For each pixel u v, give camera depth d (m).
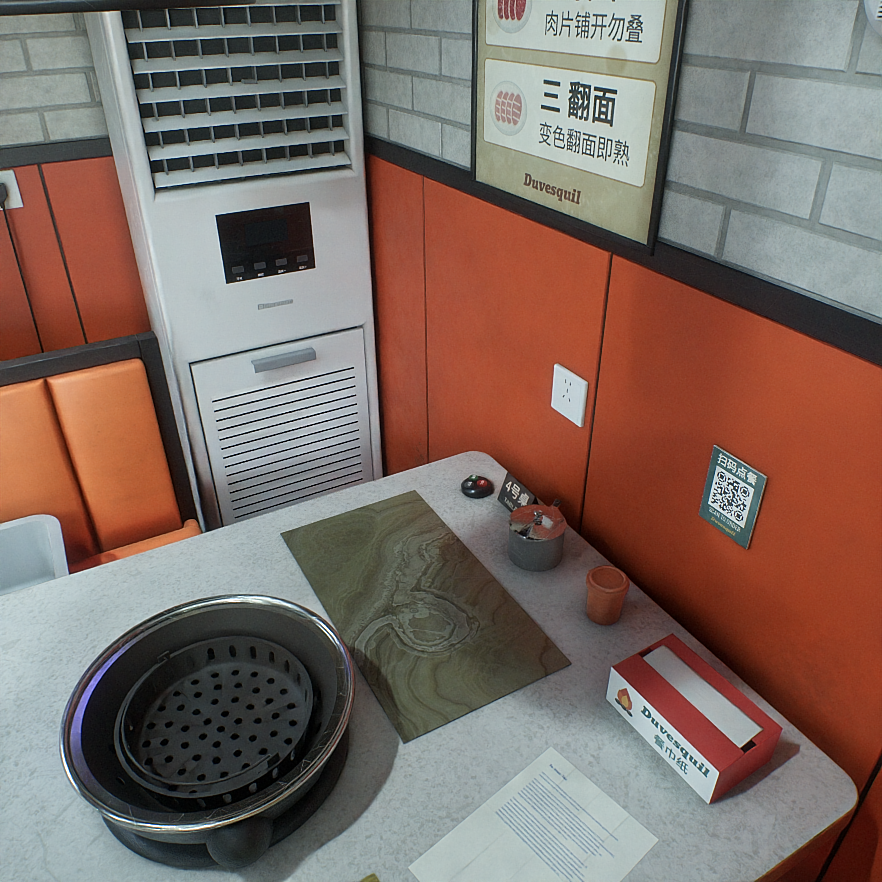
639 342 1.095
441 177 1.470
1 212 1.709
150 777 0.872
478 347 1.528
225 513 1.992
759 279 0.875
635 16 0.929
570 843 0.842
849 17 0.702
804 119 0.773
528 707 1.004
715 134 0.881
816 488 0.884
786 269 0.842
